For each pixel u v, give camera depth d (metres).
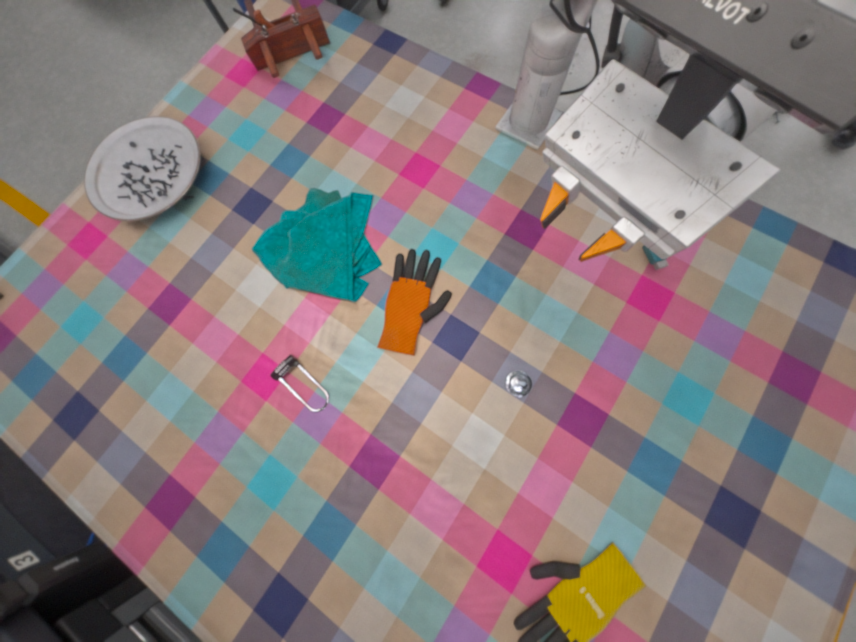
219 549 0.571
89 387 0.653
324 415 0.613
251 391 0.632
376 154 0.739
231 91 0.807
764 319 0.604
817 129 0.142
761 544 0.524
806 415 0.563
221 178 0.749
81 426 0.636
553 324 0.626
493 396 0.602
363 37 0.821
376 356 0.632
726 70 0.144
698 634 0.503
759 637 0.497
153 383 0.647
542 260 0.657
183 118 0.796
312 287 0.650
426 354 0.628
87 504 0.602
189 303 0.682
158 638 0.606
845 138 1.576
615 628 0.511
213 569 0.564
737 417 0.569
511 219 0.682
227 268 0.695
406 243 0.684
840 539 0.520
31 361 0.674
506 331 0.628
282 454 0.601
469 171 0.714
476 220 0.686
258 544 0.569
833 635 0.492
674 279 0.632
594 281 0.641
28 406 0.652
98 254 0.723
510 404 0.597
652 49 0.213
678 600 0.514
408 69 0.789
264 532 0.573
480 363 0.617
